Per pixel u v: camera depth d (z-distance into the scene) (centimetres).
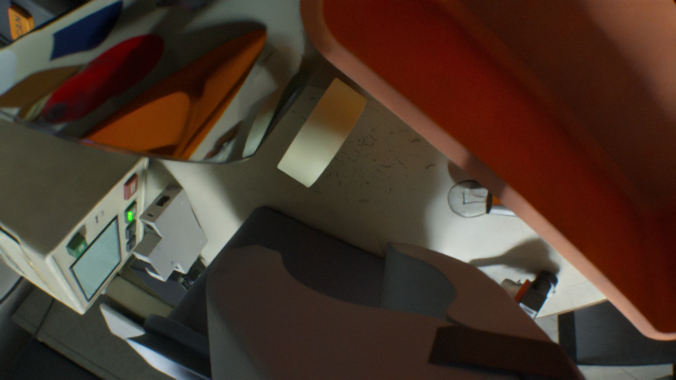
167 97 8.3
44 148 24.2
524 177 11.1
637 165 15.0
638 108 13.2
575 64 13.1
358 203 24.9
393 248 14.8
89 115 6.8
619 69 12.5
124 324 51.1
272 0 12.2
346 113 15.2
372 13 10.5
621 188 15.9
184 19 9.3
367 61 9.3
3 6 16.8
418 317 8.4
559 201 11.8
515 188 10.5
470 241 23.7
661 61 11.5
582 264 11.5
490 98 12.2
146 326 20.3
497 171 10.3
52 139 24.8
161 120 8.1
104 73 7.3
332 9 9.0
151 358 25.1
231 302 8.5
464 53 12.6
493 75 13.2
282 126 22.0
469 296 9.5
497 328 8.0
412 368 6.6
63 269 25.1
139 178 30.1
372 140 20.3
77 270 28.2
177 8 9.3
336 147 15.1
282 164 16.4
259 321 7.8
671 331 12.4
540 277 22.7
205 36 9.6
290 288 9.4
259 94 11.4
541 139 13.1
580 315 120.5
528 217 10.9
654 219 15.9
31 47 6.9
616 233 13.7
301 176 16.5
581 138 15.1
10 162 22.4
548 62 13.5
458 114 10.5
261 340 7.1
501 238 22.4
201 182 30.2
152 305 51.9
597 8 11.4
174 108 8.4
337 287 25.6
